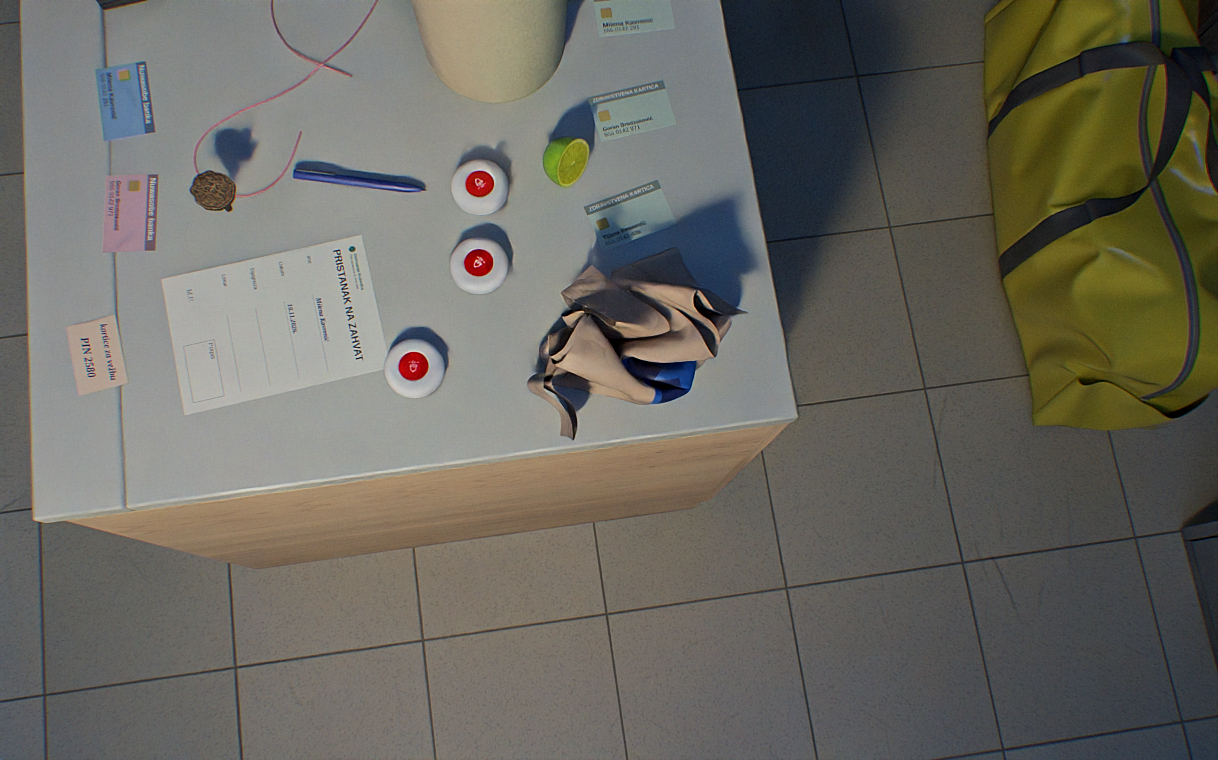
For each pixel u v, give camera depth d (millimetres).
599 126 1196
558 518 1703
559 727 1757
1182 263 1613
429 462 1105
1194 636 1820
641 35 1224
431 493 1274
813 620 1808
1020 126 1820
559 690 1770
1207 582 1802
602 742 1754
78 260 1144
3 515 1809
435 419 1116
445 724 1753
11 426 1844
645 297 1078
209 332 1129
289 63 1204
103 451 1098
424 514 1441
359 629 1783
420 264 1154
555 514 1647
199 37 1208
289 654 1771
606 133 1194
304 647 1774
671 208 1177
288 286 1143
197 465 1098
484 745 1747
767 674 1786
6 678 1750
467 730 1752
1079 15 1747
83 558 1797
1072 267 1708
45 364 1117
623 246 1165
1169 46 1711
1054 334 1787
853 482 1864
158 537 1306
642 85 1209
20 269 1908
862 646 1800
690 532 1836
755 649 1794
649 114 1201
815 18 2069
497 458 1112
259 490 1097
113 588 1787
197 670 1761
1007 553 1843
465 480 1217
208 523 1256
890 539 1843
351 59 1207
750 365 1139
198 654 1767
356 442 1108
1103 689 1796
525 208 1172
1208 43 2029
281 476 1098
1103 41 1719
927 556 1838
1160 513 1867
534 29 1038
